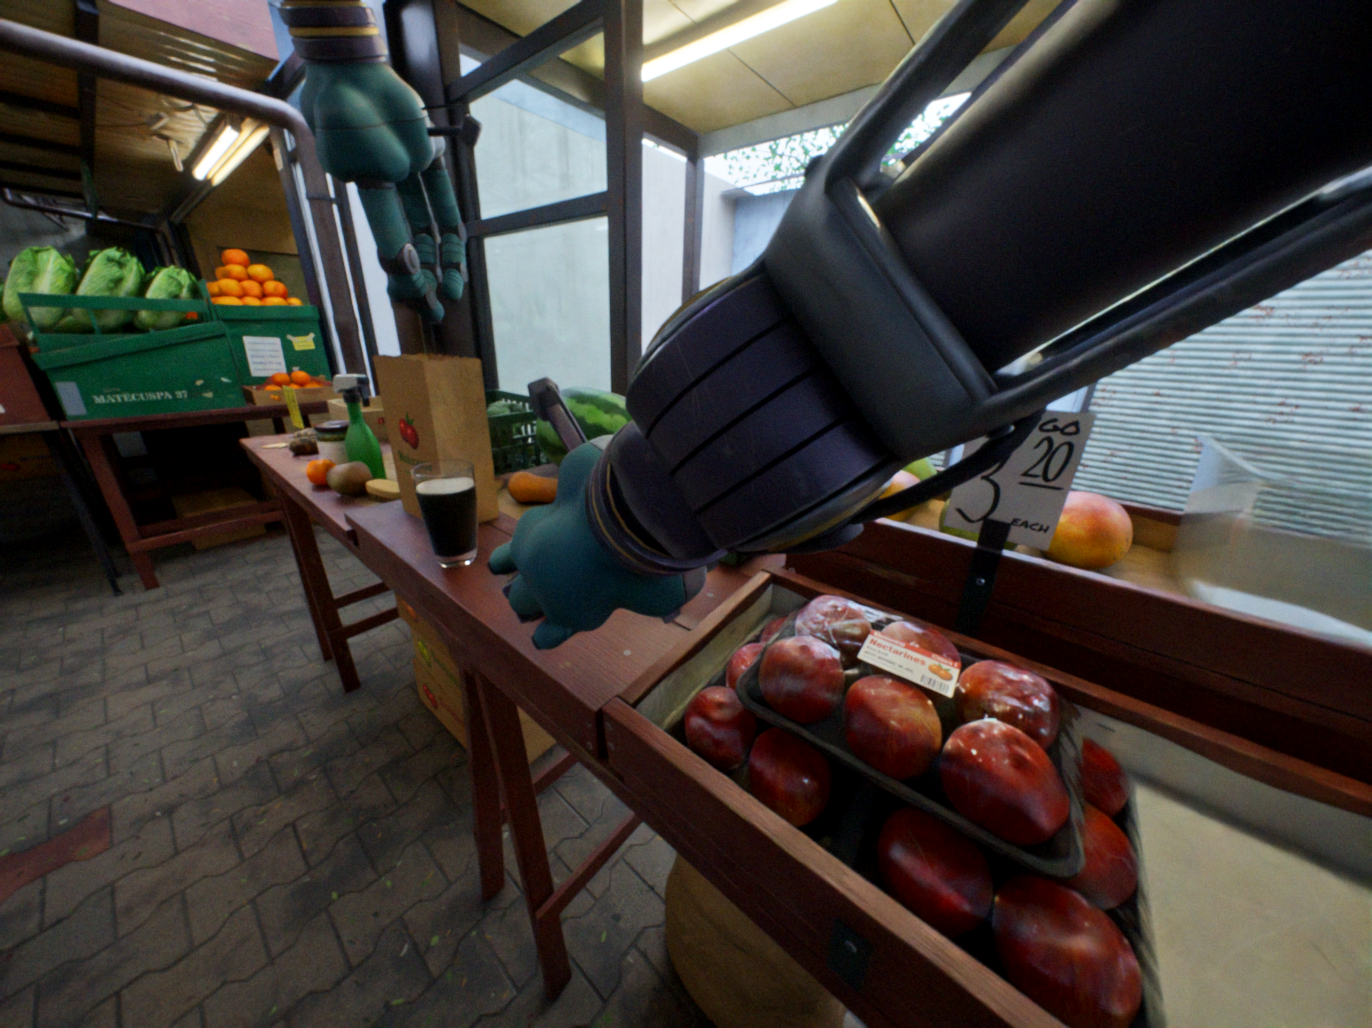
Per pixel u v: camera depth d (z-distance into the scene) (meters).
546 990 0.880
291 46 2.245
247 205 5.491
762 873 0.309
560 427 0.316
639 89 0.985
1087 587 0.395
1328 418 2.947
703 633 0.466
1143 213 0.077
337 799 1.233
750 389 0.124
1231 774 0.340
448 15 1.317
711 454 0.133
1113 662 0.404
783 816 0.330
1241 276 0.067
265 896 1.021
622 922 0.994
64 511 2.953
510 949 0.947
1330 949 0.278
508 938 0.964
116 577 2.224
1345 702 0.319
